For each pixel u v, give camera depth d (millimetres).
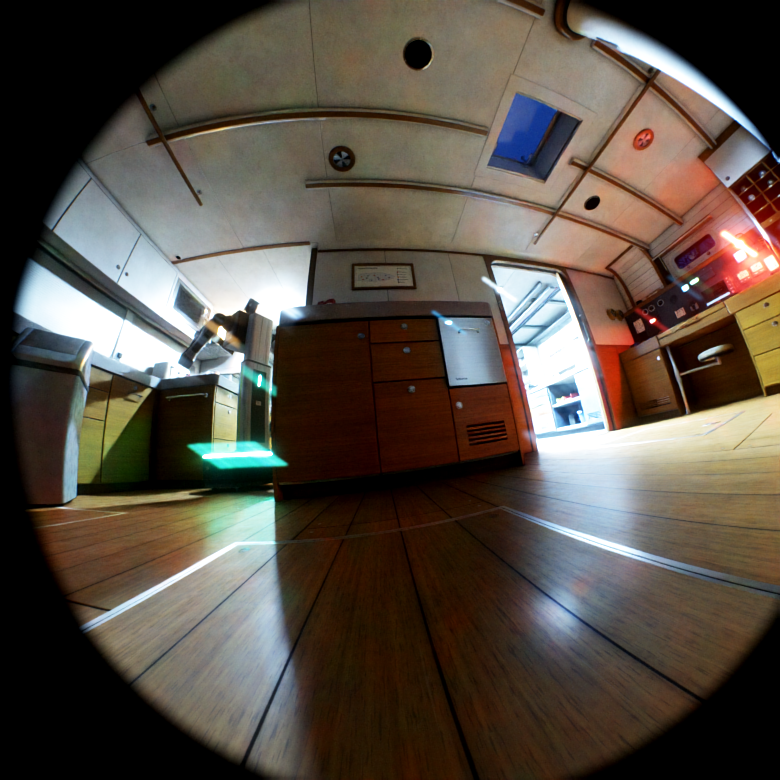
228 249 1639
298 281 2272
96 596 120
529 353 4531
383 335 1162
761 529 122
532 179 1483
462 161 1337
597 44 538
